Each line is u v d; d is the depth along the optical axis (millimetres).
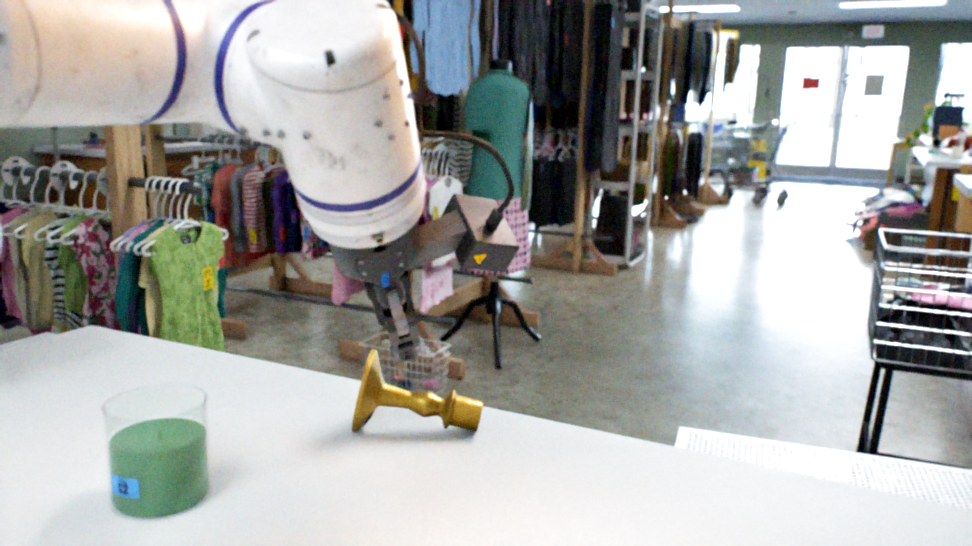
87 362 1062
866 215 7480
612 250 6046
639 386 3577
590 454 824
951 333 2117
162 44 506
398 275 662
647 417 3235
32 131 5355
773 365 3905
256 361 1080
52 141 5492
